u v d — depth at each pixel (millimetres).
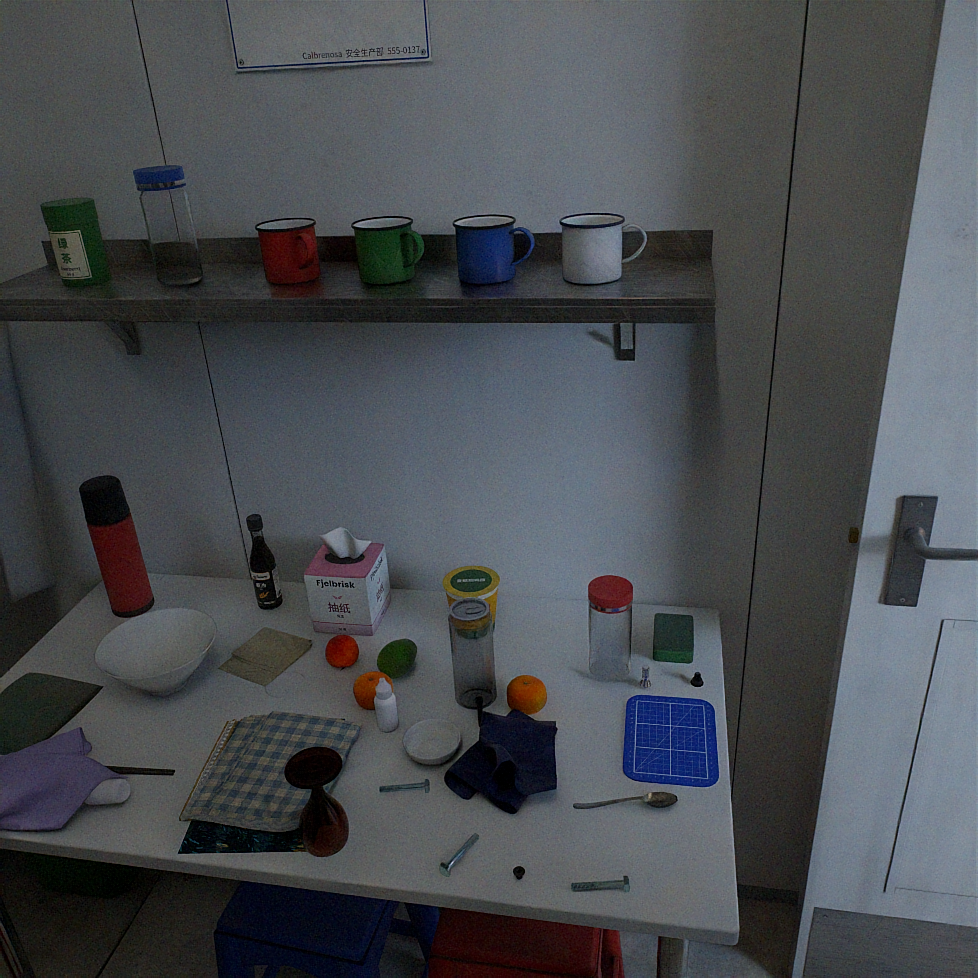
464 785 1239
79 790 1239
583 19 1211
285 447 1613
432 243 1383
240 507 1693
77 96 1391
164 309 1281
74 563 1837
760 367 1383
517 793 1198
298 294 1253
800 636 1590
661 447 1475
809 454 1432
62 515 1785
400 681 1458
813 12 1158
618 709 1370
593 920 1062
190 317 1279
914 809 1469
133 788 1278
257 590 1643
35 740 1371
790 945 1808
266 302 1246
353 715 1391
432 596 1673
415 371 1496
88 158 1434
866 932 1615
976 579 1262
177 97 1363
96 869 1940
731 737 1722
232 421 1609
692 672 1439
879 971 1654
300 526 1687
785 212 1274
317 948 1366
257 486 1663
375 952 1396
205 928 1916
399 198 1369
